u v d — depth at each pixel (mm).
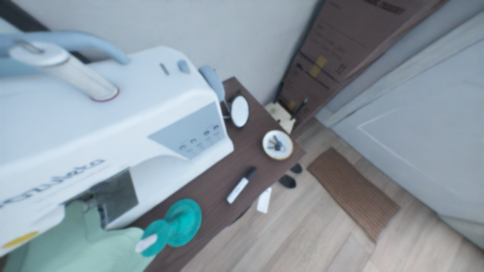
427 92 744
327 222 976
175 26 338
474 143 751
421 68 712
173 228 274
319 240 928
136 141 167
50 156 126
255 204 1007
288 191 1057
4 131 132
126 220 300
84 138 132
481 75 639
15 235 178
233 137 455
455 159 824
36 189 143
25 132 132
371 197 1061
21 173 125
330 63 633
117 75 170
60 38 145
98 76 140
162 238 234
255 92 871
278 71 848
